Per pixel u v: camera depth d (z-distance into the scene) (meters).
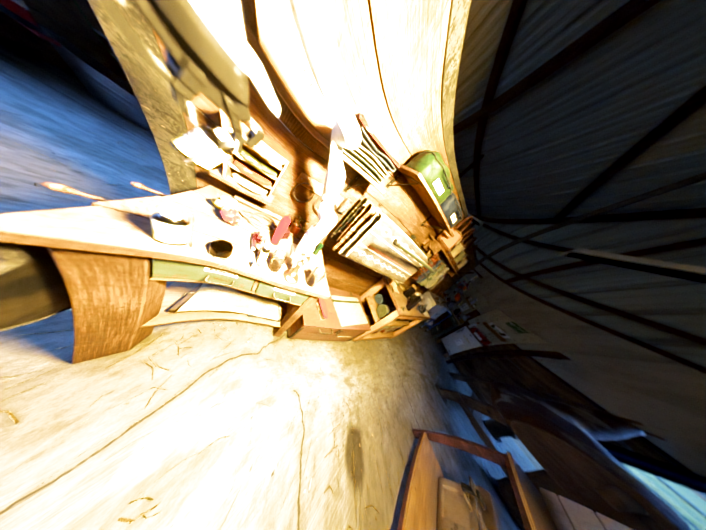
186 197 0.595
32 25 1.533
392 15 0.591
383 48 0.609
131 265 0.476
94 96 1.782
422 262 0.966
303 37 0.298
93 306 0.563
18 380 0.733
